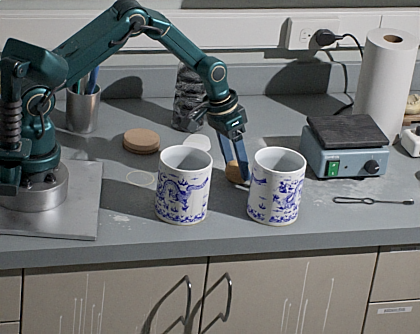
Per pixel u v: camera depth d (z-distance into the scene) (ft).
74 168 8.182
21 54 6.057
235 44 9.163
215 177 8.352
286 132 9.011
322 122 8.553
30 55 6.041
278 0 9.184
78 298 7.721
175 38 7.717
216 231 7.782
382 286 8.322
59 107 8.968
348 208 8.191
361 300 8.337
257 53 9.364
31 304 7.651
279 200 7.806
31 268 7.516
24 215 7.638
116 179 8.193
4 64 5.967
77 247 7.474
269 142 8.854
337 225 7.996
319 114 9.312
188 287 7.782
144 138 8.562
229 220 7.908
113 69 9.045
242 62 9.370
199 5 9.036
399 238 8.092
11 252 7.369
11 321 7.698
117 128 8.792
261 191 7.813
